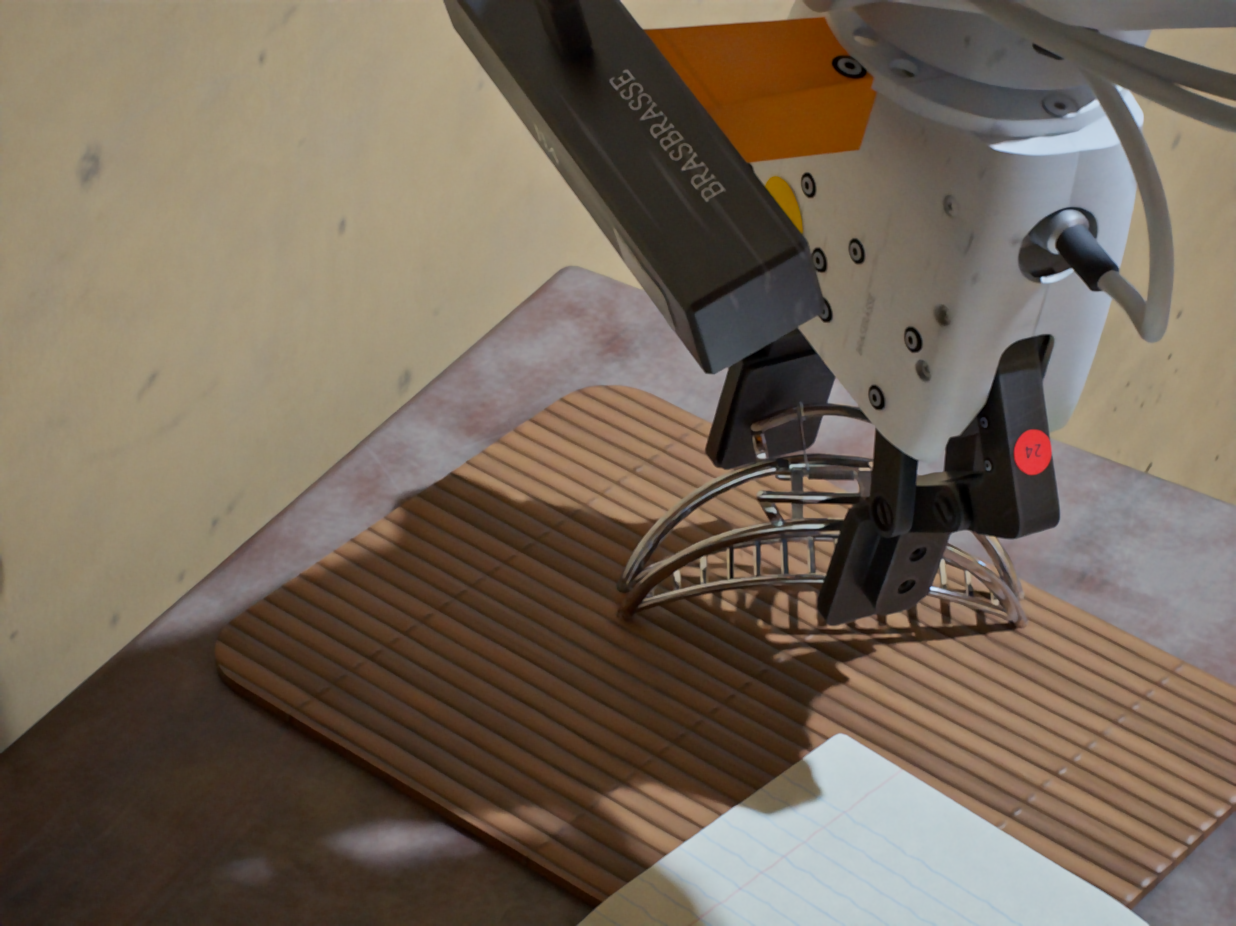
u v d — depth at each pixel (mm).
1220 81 710
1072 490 1010
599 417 1028
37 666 963
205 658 945
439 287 1085
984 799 902
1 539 927
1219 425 1865
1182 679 941
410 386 1090
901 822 894
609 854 884
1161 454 1793
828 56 811
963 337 834
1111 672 942
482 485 1001
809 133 811
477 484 1001
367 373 1065
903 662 944
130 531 980
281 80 969
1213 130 1688
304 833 893
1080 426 1666
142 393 962
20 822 894
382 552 976
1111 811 900
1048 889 876
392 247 1052
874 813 896
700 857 883
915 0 754
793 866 881
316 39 977
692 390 1045
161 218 941
